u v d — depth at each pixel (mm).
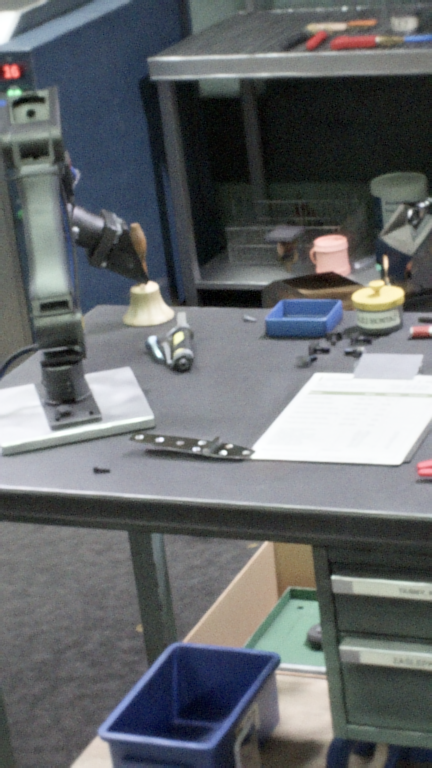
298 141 5735
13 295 4949
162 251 5379
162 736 3168
